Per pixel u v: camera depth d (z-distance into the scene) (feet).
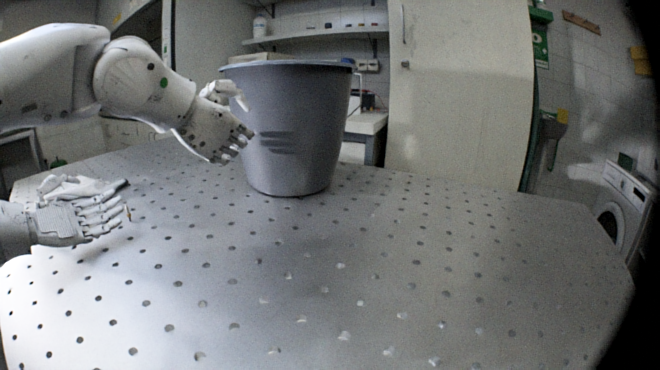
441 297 0.702
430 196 1.554
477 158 2.266
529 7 1.839
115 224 1.085
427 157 2.664
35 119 0.449
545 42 1.989
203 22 4.221
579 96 1.701
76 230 0.903
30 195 1.504
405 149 2.816
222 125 1.087
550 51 1.972
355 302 0.775
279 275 0.953
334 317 0.718
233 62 4.690
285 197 1.682
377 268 0.944
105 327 0.577
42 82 0.423
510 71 1.763
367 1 3.894
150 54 0.653
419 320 0.629
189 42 4.075
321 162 1.566
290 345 0.616
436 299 0.701
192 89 0.884
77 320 0.558
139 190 1.782
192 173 2.167
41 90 0.429
